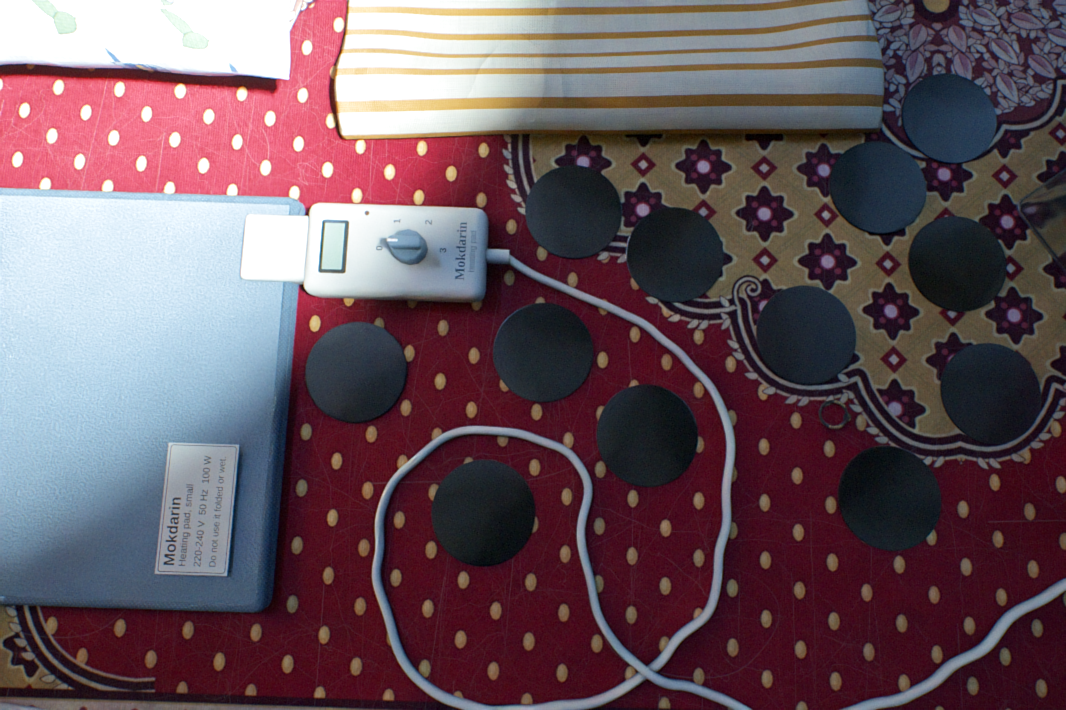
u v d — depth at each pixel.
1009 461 0.350
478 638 0.336
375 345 0.353
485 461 0.346
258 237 0.344
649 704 0.332
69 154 0.370
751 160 0.373
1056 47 0.384
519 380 0.353
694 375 0.356
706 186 0.372
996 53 0.383
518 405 0.352
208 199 0.353
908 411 0.353
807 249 0.365
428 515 0.344
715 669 0.335
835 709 0.333
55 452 0.334
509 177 0.371
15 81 0.375
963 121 0.375
